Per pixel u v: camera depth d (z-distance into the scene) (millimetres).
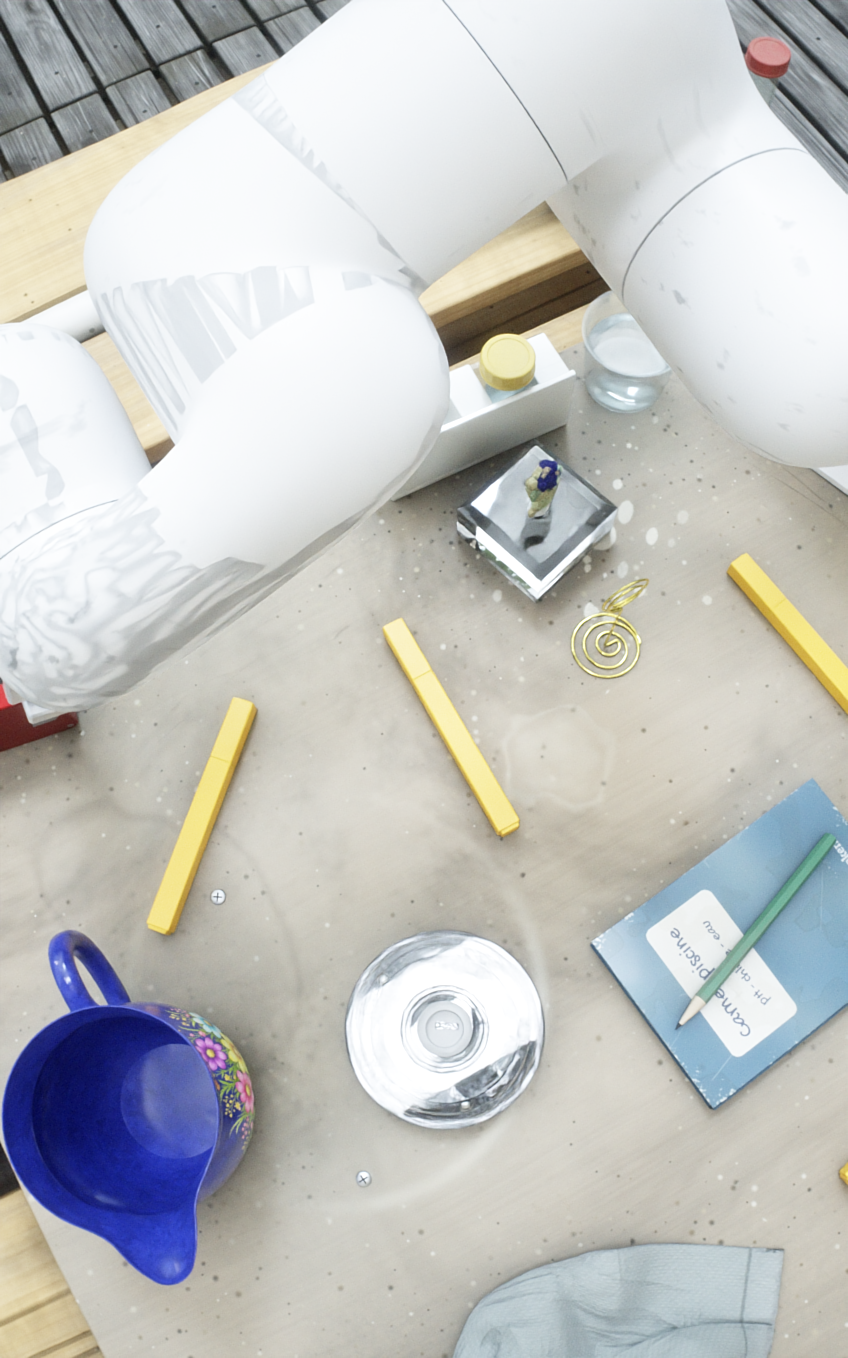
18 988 563
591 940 568
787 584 630
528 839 586
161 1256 414
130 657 319
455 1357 486
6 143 1698
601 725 605
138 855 586
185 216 283
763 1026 540
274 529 297
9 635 312
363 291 287
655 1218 522
